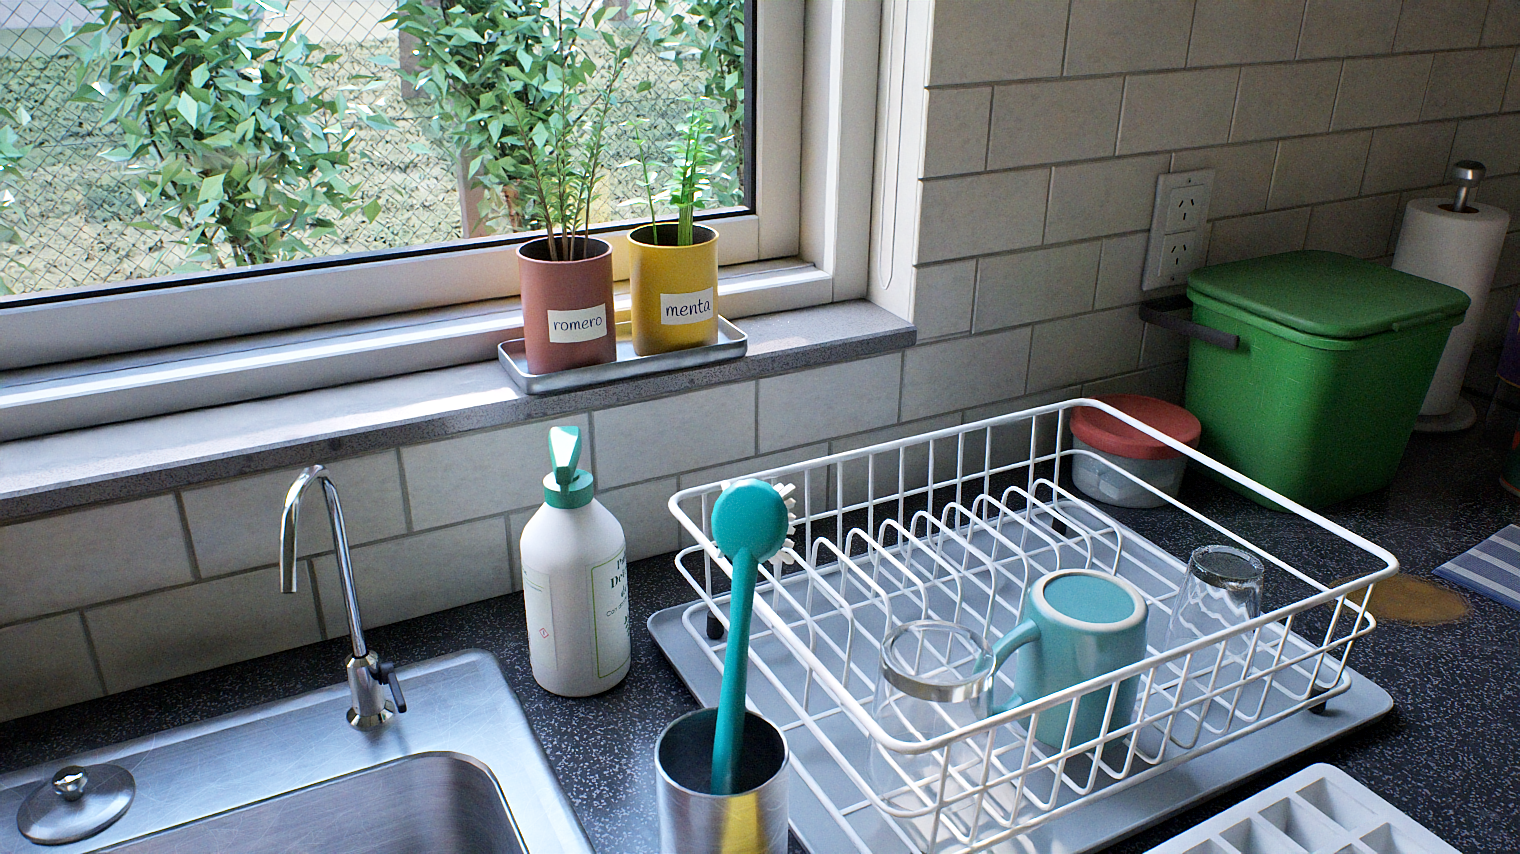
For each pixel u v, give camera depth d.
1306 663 0.869
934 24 0.931
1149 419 1.107
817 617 0.883
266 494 0.821
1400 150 1.277
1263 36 1.109
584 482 0.786
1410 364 1.056
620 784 0.750
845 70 0.994
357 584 0.882
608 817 0.723
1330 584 0.976
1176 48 1.063
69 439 0.801
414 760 0.770
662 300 0.909
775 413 1.008
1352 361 1.008
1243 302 1.048
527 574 0.796
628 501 0.971
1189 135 1.114
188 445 0.795
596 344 0.890
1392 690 0.846
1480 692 0.844
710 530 1.024
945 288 1.044
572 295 0.864
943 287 1.042
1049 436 1.186
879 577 0.975
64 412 0.806
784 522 0.652
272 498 0.825
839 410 1.041
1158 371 1.228
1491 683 0.854
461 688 0.834
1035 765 0.656
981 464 1.154
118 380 0.828
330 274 0.920
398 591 0.901
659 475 0.976
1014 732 0.760
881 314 1.058
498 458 0.898
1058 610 0.727
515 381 0.892
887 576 0.934
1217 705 0.824
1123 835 0.697
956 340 1.076
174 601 0.820
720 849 0.601
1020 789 0.661
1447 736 0.799
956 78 0.961
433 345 0.916
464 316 0.955
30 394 0.803
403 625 0.909
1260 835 0.680
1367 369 1.025
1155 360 1.218
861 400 1.049
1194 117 1.107
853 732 0.794
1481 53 1.279
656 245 0.927
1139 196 1.114
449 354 0.925
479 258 0.973
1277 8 1.103
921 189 0.989
